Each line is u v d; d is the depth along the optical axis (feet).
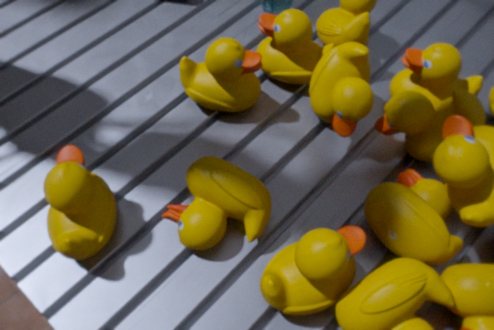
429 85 1.687
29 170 1.696
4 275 4.075
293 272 1.327
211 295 1.462
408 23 2.079
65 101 1.848
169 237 1.530
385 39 2.024
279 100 1.837
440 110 1.559
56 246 1.397
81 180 1.327
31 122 1.781
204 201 1.456
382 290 1.238
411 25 2.073
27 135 1.728
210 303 1.460
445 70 1.594
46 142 1.713
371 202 1.450
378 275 1.276
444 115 1.537
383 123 1.629
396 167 1.699
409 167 1.688
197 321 1.393
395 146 1.735
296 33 1.668
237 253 1.506
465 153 1.252
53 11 2.075
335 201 1.611
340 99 1.552
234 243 1.524
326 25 1.815
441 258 1.373
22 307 3.936
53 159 1.676
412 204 1.375
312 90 1.705
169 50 1.966
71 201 1.318
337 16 1.816
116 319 1.429
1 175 1.638
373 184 1.649
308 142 1.784
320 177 1.659
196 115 1.791
